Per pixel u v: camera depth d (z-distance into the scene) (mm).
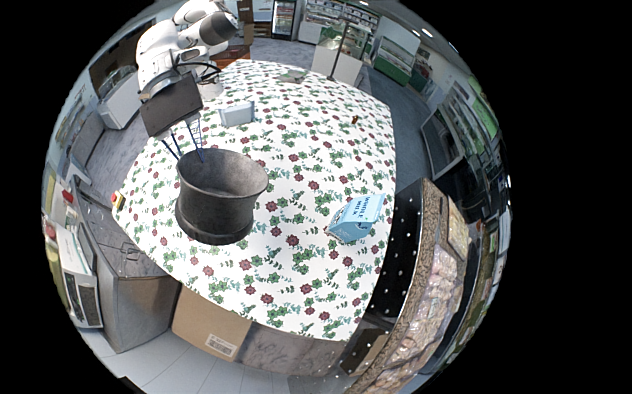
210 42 165
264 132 683
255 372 819
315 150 668
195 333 786
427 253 450
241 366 862
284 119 715
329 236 564
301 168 637
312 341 1029
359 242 562
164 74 140
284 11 1705
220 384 487
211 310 866
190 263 506
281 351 988
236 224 254
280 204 589
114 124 1331
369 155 687
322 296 499
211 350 748
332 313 478
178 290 1069
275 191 603
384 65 2370
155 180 591
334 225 486
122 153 1486
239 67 893
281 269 523
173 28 80
